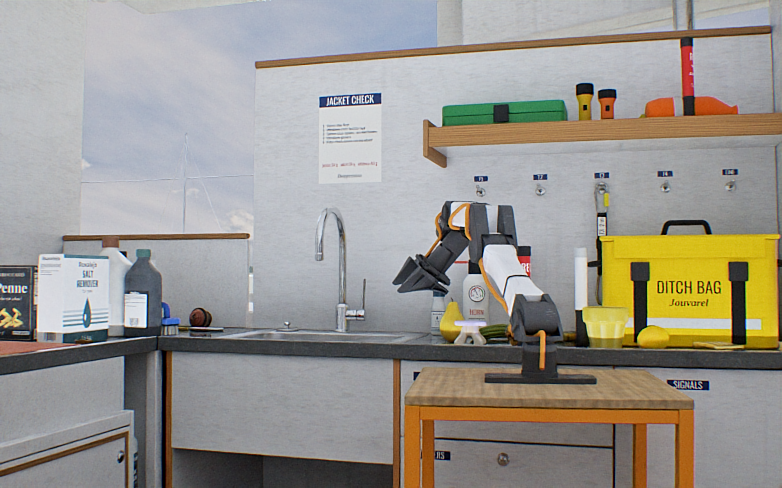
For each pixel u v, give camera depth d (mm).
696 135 1924
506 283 1562
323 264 2438
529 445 1722
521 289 1516
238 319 2509
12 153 2484
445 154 2280
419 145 2370
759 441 1591
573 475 1693
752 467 1592
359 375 1838
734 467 1602
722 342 1738
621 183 2202
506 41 2507
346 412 1842
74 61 2780
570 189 2240
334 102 2453
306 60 2475
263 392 1903
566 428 1702
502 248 1655
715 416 1618
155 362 1973
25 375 1526
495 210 1738
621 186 2201
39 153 2605
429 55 2376
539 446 1716
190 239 2571
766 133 1878
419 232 2358
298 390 1878
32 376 1545
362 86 2430
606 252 1918
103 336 2008
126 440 1792
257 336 2256
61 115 2713
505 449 1736
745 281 1807
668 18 2534
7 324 1949
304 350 1865
